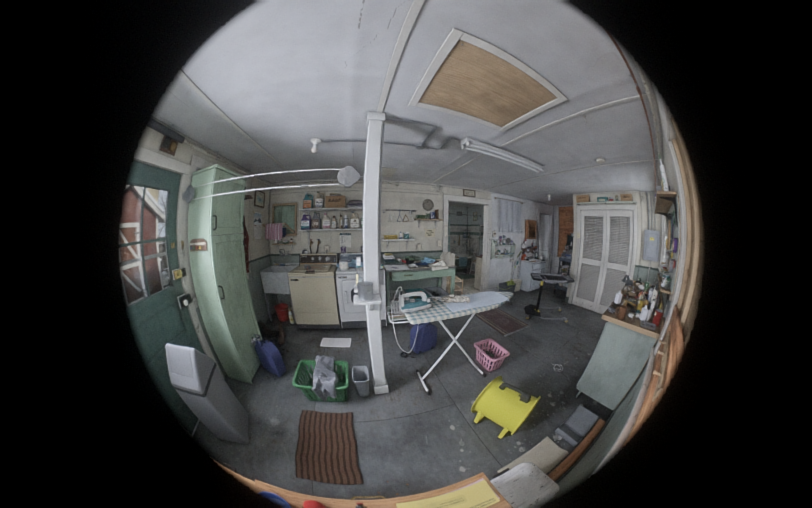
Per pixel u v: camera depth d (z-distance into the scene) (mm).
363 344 2157
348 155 1925
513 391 888
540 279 2496
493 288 4065
